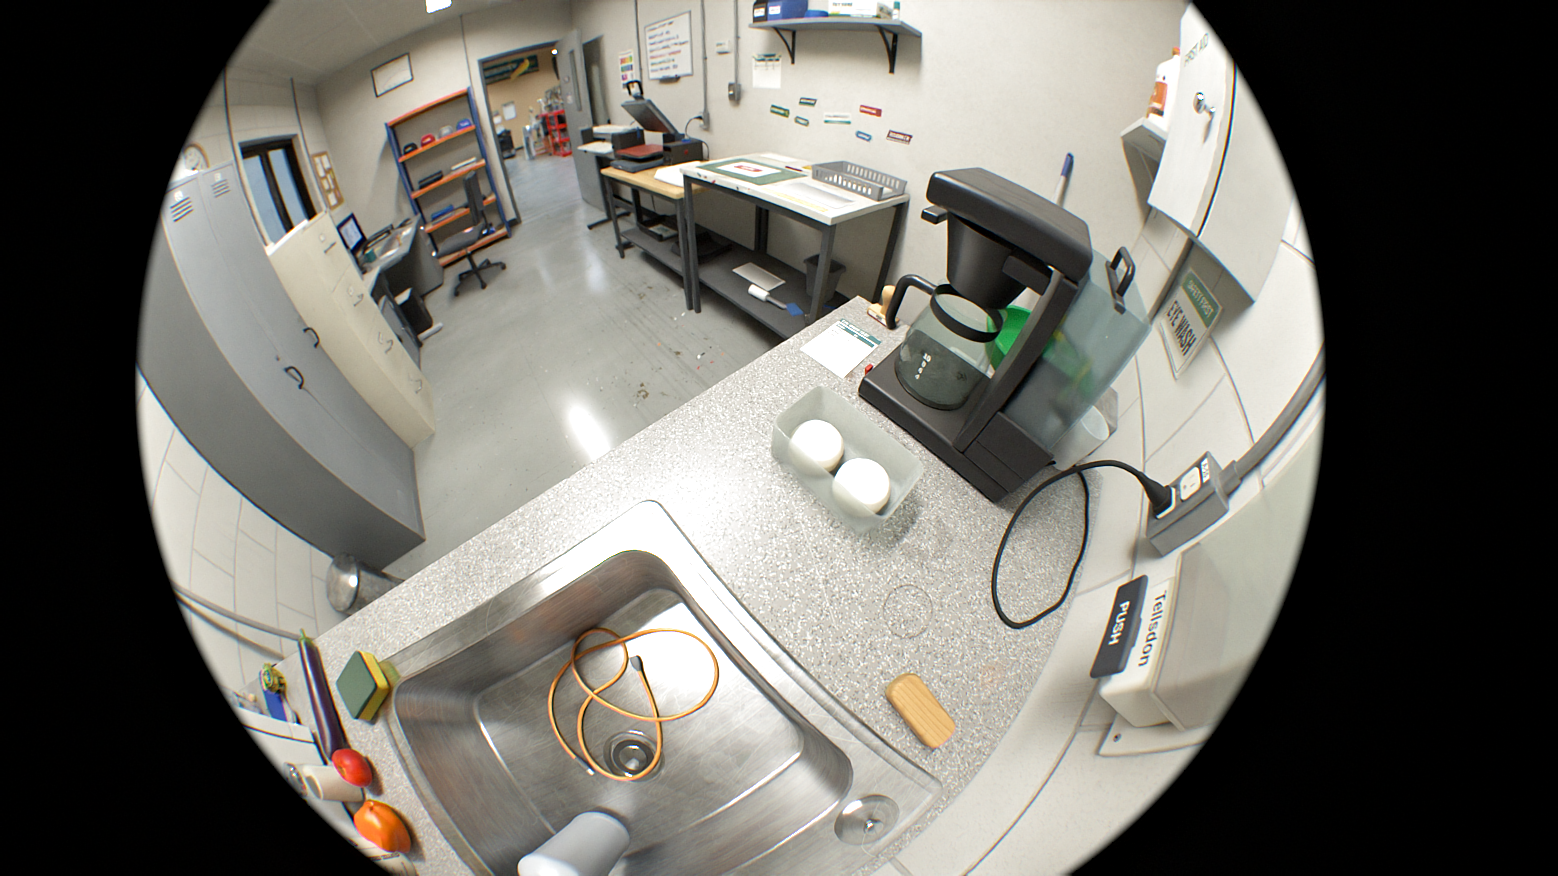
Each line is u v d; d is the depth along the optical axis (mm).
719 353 1893
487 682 317
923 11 697
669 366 1831
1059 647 216
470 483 1331
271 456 430
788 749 301
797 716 251
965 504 378
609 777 259
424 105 1747
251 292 352
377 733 120
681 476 424
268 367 435
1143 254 503
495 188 2822
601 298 2291
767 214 2004
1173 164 160
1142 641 69
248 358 333
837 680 258
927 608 298
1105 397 446
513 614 291
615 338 1995
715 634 377
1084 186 663
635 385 1743
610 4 1793
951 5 602
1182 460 173
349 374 1000
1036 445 288
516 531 363
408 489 1170
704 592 326
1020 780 93
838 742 209
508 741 268
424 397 1565
